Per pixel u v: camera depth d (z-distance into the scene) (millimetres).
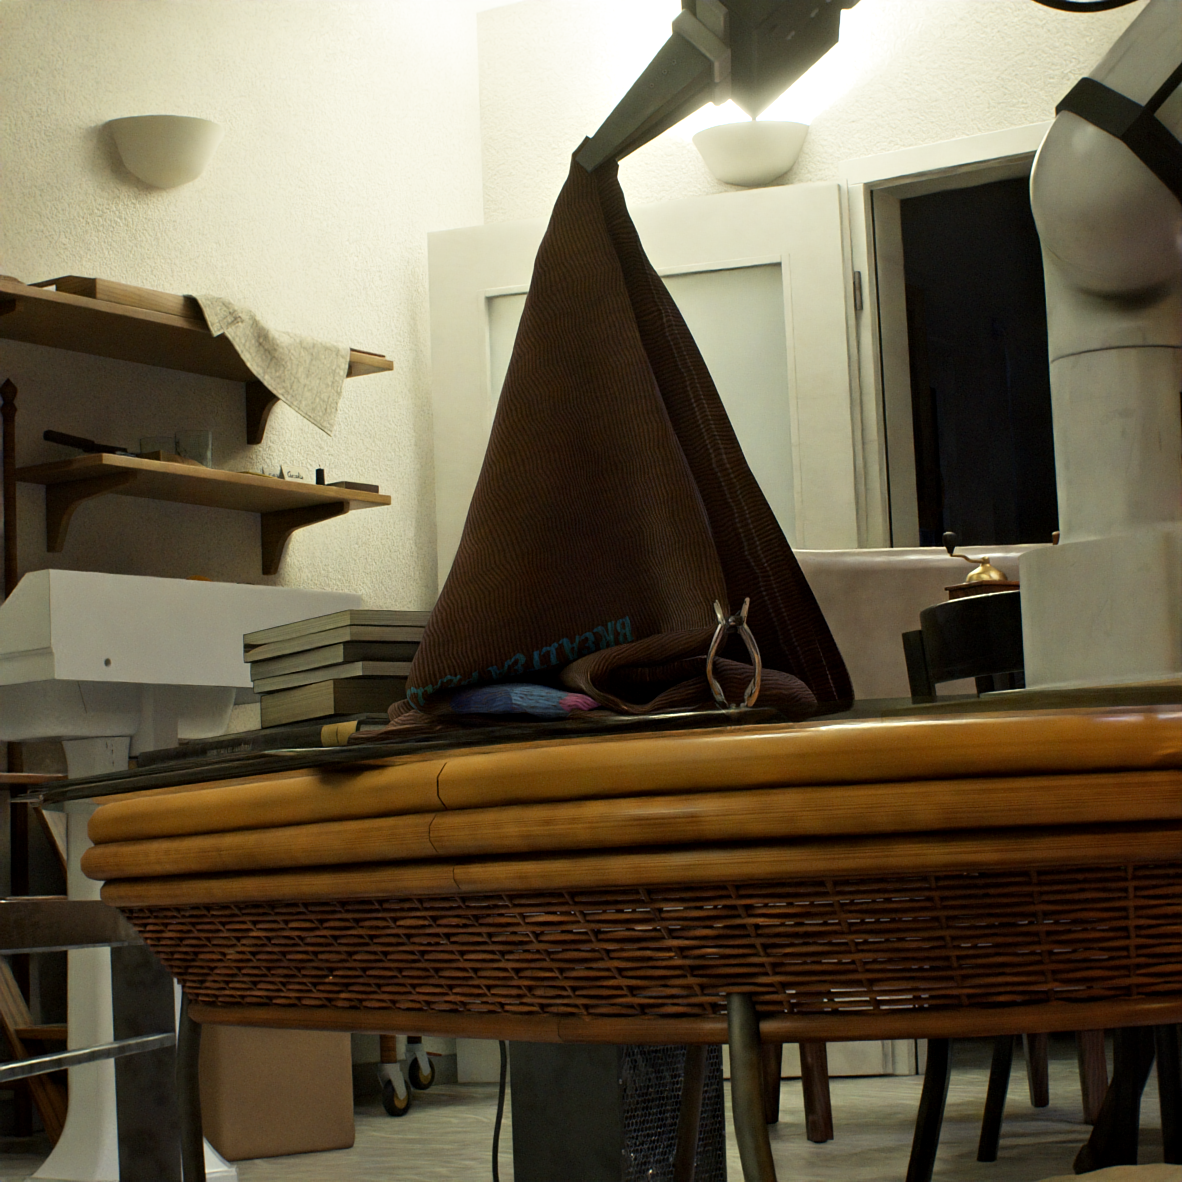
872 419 6416
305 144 6535
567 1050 3620
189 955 1683
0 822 5542
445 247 6775
